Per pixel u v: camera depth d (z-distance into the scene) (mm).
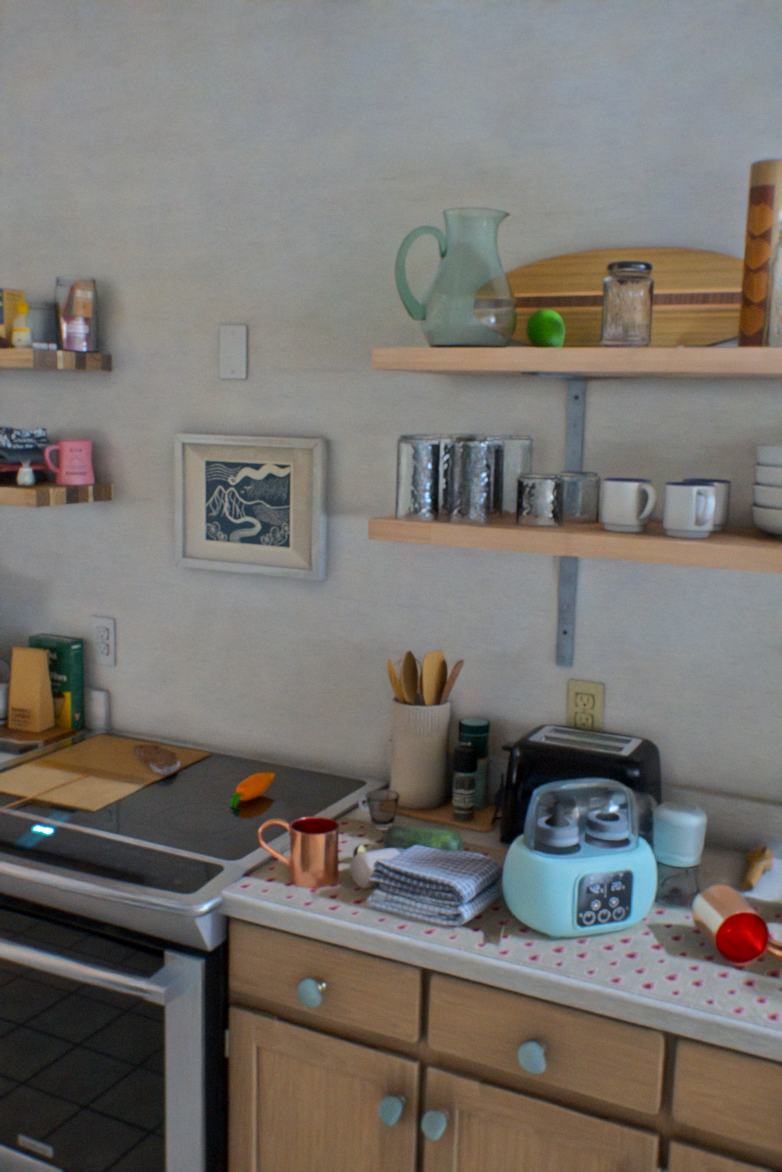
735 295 1988
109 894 1918
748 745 2115
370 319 2351
